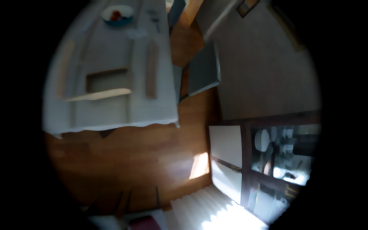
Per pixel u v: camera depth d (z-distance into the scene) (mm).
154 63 487
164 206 1010
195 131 1377
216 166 1120
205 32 1629
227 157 933
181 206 907
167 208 1001
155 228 505
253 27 725
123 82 400
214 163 1165
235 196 747
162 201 1019
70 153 687
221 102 1537
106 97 385
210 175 1360
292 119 354
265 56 714
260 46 733
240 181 722
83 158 755
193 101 1441
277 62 609
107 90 237
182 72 933
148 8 562
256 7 577
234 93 1248
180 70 905
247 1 625
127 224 464
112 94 378
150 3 581
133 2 516
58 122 261
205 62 537
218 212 714
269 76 726
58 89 249
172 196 1085
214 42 499
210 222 623
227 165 930
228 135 925
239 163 765
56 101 265
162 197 1034
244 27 834
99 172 807
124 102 422
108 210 711
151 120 461
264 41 669
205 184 1302
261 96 855
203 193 1148
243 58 995
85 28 348
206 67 521
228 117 1406
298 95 477
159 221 574
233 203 788
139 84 463
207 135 1444
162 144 1177
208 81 494
